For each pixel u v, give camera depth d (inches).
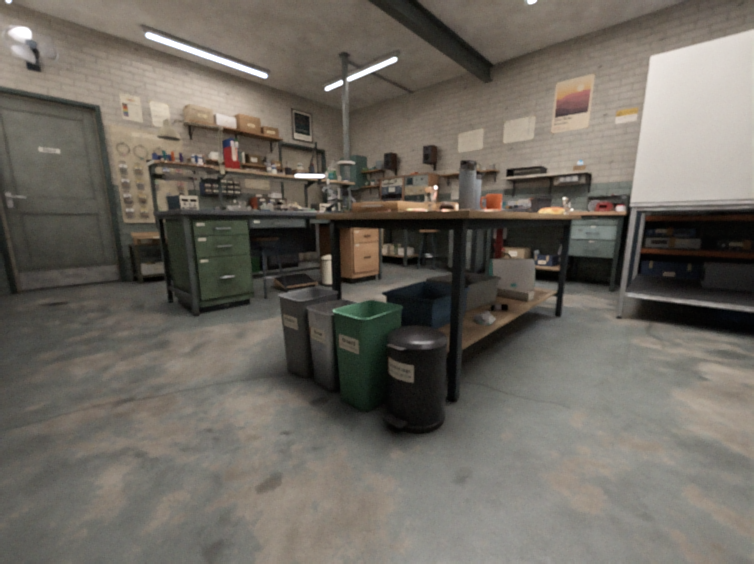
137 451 42.78
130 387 59.27
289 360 64.59
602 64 146.70
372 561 28.88
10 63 128.08
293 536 31.19
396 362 45.58
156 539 30.94
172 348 77.38
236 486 37.09
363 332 48.20
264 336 85.24
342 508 34.21
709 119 80.56
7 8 125.79
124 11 131.47
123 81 153.74
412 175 209.59
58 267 147.70
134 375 63.88
